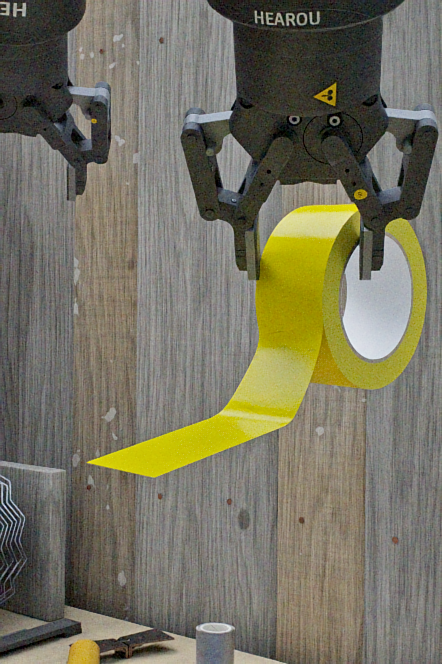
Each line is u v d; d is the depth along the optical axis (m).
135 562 1.160
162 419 1.139
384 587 0.964
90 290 1.211
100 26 1.203
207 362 1.097
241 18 0.468
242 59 0.503
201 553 1.111
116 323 1.189
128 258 1.180
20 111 0.748
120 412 1.186
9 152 1.308
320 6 0.452
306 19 0.456
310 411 1.018
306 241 0.598
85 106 0.749
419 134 0.530
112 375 1.193
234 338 1.079
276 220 1.051
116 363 1.189
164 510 1.138
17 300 1.300
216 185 0.583
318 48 0.478
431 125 0.526
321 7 0.452
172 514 1.132
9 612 1.181
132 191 1.177
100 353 1.202
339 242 0.588
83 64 1.217
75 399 1.224
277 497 1.050
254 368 0.608
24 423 1.281
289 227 0.615
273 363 0.600
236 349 1.077
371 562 0.971
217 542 1.090
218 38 1.090
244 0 0.461
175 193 1.130
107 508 1.196
